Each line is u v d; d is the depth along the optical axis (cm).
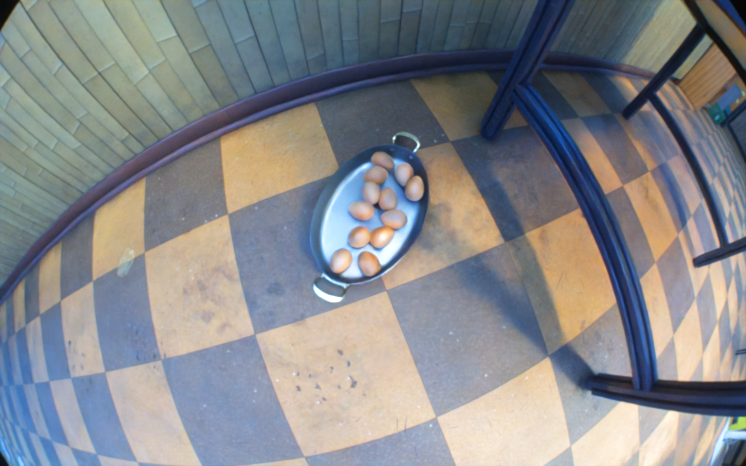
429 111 70.0
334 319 53.7
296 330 52.9
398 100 71.1
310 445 45.3
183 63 42.0
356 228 54.2
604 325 52.5
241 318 53.2
